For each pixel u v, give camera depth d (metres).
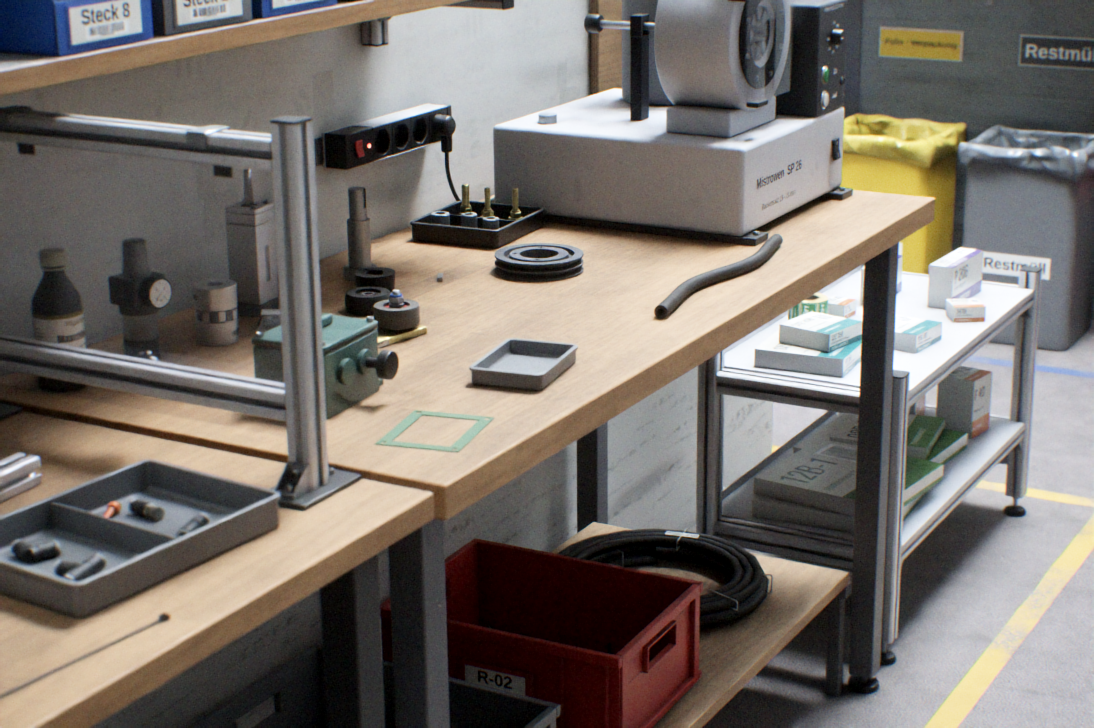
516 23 3.316
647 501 4.050
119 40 2.069
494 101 3.288
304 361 1.916
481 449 2.088
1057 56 5.638
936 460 3.944
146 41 2.103
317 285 1.913
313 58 2.826
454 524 3.367
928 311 3.989
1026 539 4.175
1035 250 5.442
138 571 1.728
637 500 4.007
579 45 3.521
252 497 1.892
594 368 2.362
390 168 3.041
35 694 1.548
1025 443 4.246
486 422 2.170
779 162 3.035
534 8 3.362
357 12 2.423
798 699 3.477
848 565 3.586
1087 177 5.395
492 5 2.794
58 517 1.866
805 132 3.112
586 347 2.448
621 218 3.041
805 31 3.111
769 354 3.618
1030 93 5.712
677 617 2.911
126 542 1.817
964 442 4.065
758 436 4.540
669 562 3.467
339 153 2.861
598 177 3.042
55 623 1.676
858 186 5.653
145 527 1.874
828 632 3.458
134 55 2.078
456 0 2.618
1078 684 3.520
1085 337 5.621
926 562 4.062
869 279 3.278
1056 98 5.680
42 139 2.010
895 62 5.890
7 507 1.940
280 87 2.767
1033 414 4.968
